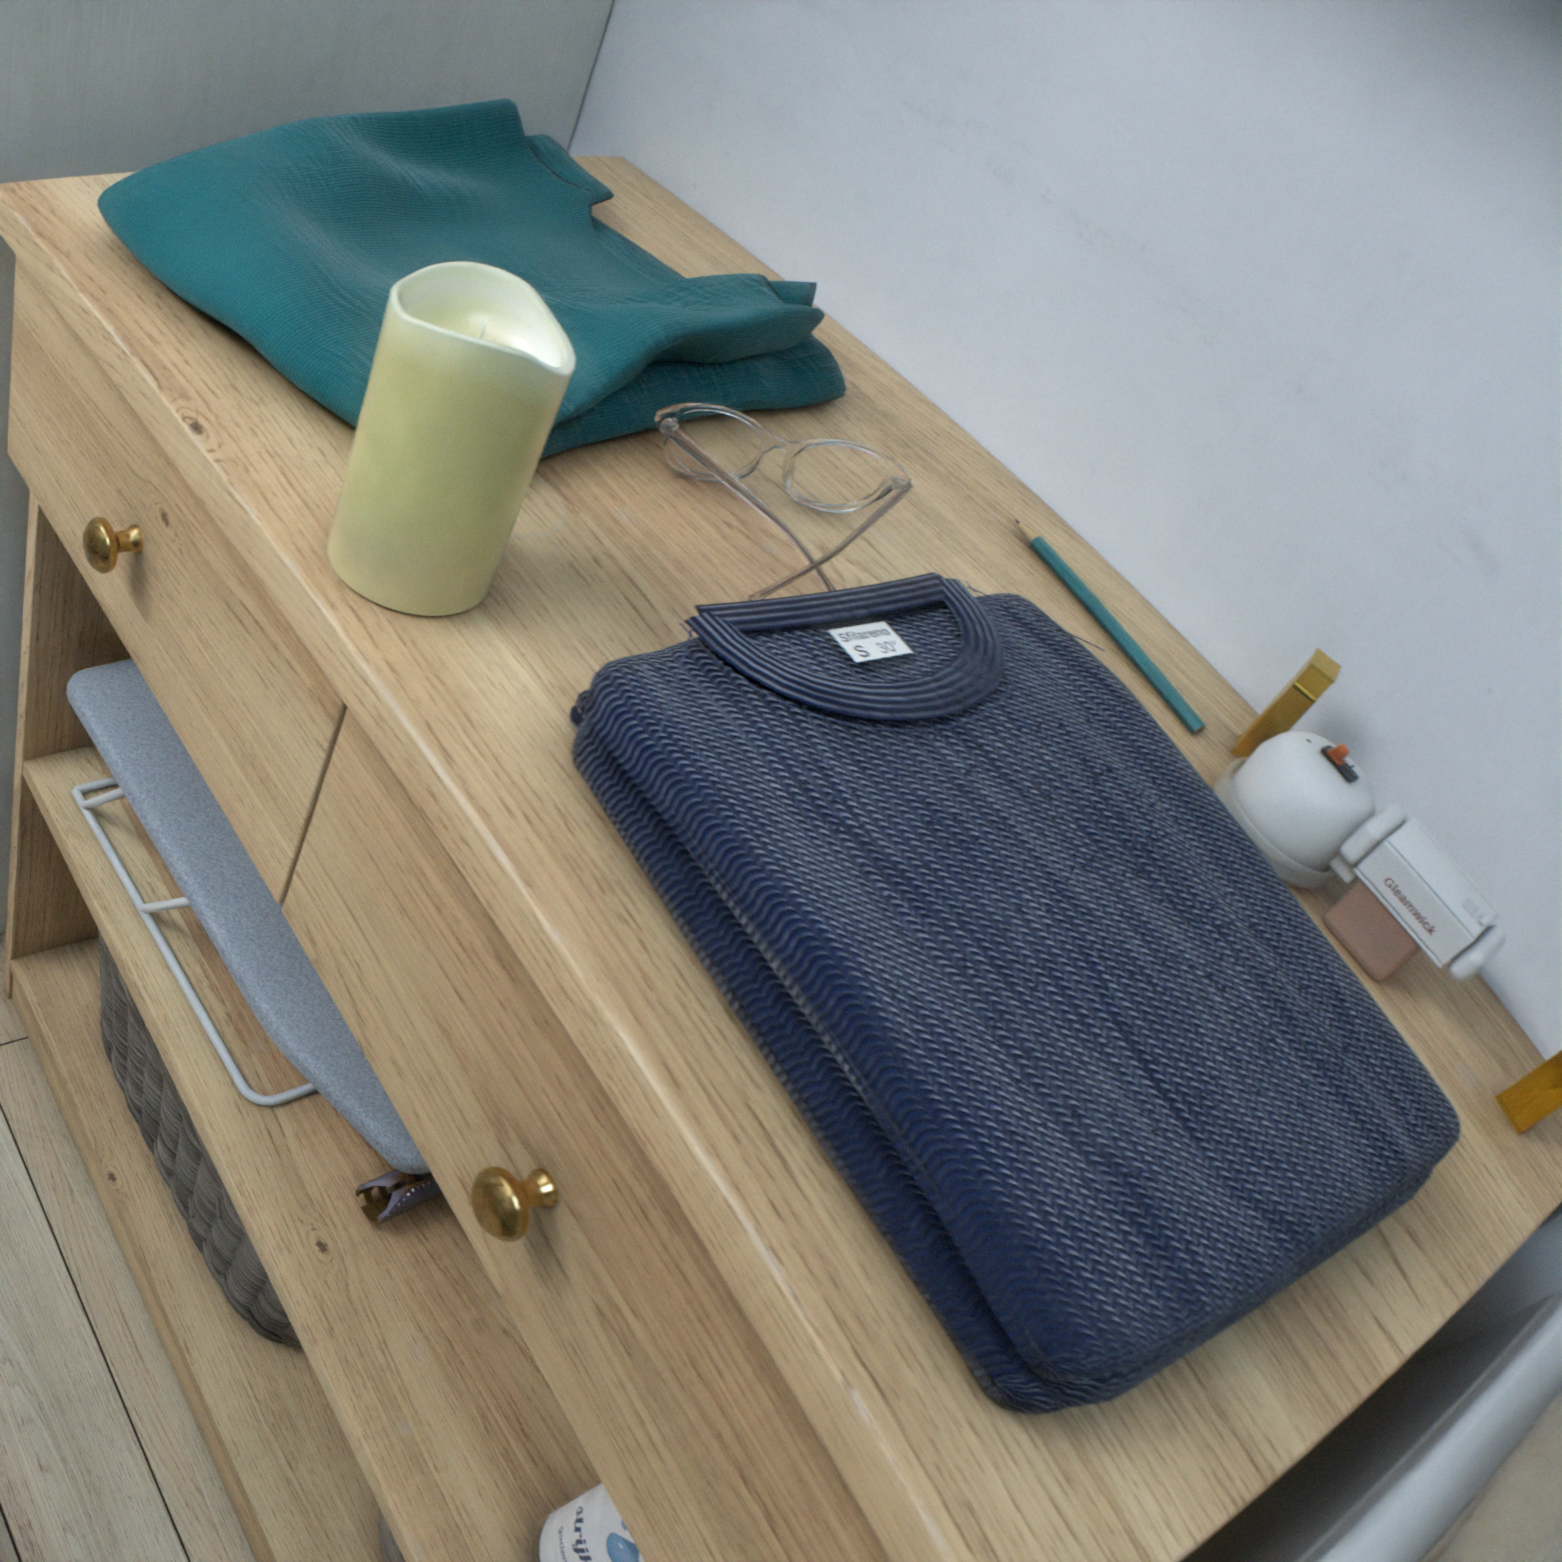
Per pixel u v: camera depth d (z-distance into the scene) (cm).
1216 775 55.8
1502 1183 43.9
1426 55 39.4
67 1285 131.8
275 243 64.9
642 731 46.1
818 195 75.1
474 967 54.6
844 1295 39.7
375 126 72.9
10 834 140.3
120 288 69.8
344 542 55.4
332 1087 87.6
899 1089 38.5
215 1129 98.7
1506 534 44.4
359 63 82.9
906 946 41.4
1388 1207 38.5
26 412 86.1
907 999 39.9
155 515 71.8
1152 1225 35.5
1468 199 40.5
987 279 66.4
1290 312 50.8
